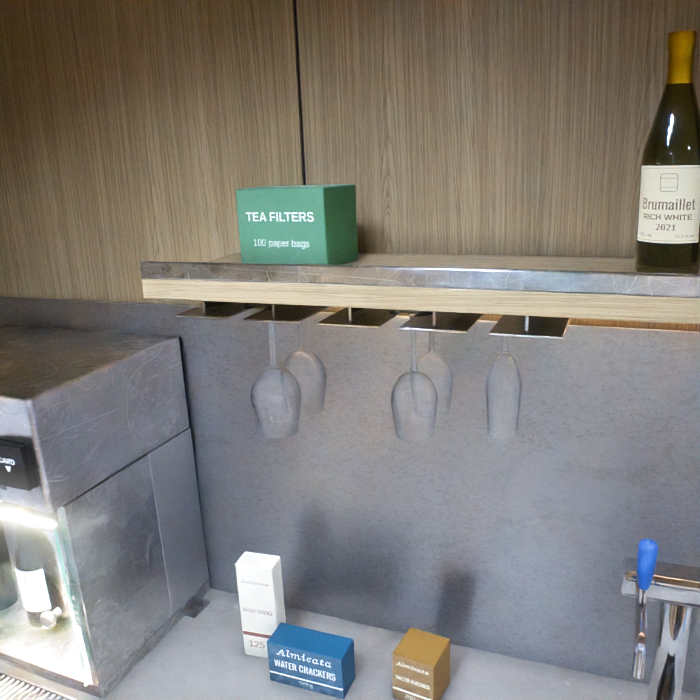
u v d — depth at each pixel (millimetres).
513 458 1161
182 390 1372
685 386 1022
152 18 1202
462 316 900
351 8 1066
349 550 1346
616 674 1199
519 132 1023
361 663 1273
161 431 1316
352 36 1077
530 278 779
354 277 862
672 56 797
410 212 1122
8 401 1026
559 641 1224
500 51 1001
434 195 1099
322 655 1174
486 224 1081
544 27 969
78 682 1189
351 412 1257
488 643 1283
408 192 1114
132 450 1239
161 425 1315
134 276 1375
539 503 1165
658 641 991
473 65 1021
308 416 1295
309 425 1300
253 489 1396
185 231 1299
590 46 954
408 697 1166
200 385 1373
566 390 1094
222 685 1229
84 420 1120
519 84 1004
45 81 1328
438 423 1196
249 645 1297
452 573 1270
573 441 1112
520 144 1027
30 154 1393
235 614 1430
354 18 1068
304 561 1397
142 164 1294
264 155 1193
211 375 1356
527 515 1180
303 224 996
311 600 1420
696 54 906
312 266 881
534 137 1017
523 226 1060
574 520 1149
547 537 1177
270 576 1234
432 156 1083
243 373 1325
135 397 1238
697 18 893
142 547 1283
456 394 1168
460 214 1092
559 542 1171
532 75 994
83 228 1392
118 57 1250
